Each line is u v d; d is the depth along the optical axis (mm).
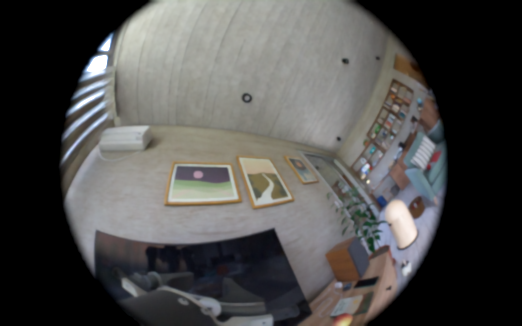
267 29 768
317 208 1120
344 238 856
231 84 1320
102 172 402
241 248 389
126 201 450
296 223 888
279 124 2098
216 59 985
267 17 594
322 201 1247
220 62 1036
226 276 278
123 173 563
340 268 369
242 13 504
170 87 1012
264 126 2034
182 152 1068
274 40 923
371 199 2073
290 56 1154
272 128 2117
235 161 1268
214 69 1084
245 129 1954
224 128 1805
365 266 258
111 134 541
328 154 3207
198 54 847
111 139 546
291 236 773
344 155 3511
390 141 1739
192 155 1093
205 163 1028
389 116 1599
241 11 473
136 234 359
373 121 2246
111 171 484
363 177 2600
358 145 2940
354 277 248
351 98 2024
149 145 935
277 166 1493
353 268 287
